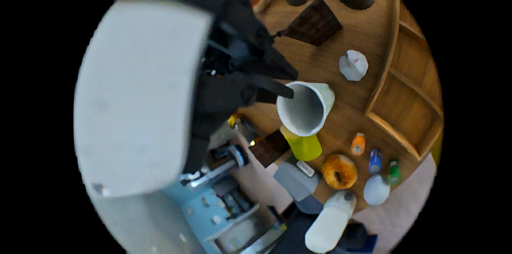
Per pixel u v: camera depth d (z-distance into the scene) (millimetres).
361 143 153
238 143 2557
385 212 537
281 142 331
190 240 1876
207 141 52
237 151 2319
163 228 1258
